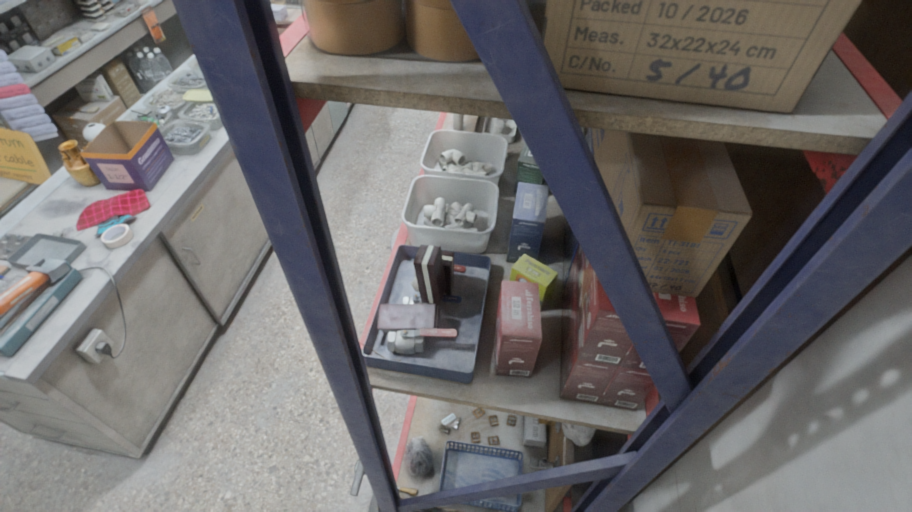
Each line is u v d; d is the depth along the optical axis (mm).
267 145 429
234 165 2287
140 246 1746
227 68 376
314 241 536
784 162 1007
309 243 525
